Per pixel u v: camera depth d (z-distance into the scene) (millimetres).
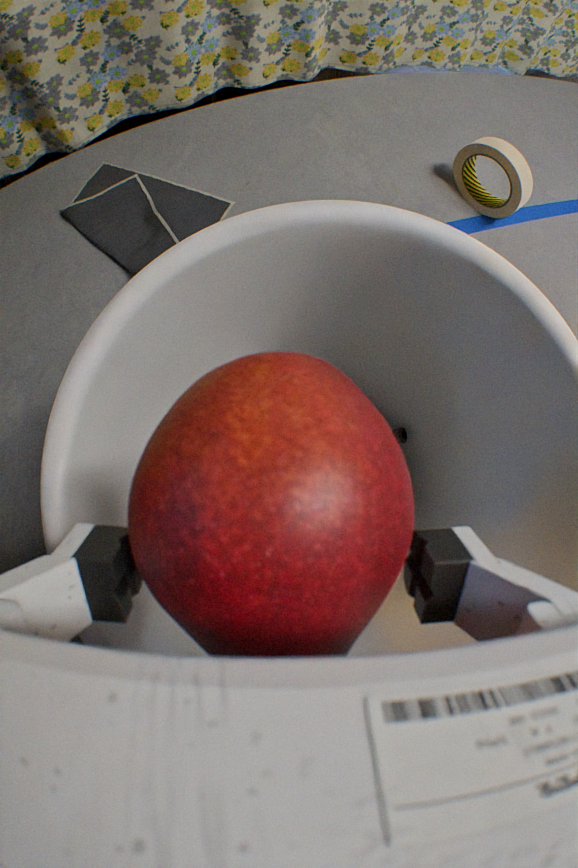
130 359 200
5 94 337
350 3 401
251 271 219
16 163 457
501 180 532
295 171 503
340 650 79
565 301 510
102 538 84
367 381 404
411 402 379
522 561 234
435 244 201
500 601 75
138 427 239
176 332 224
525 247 516
